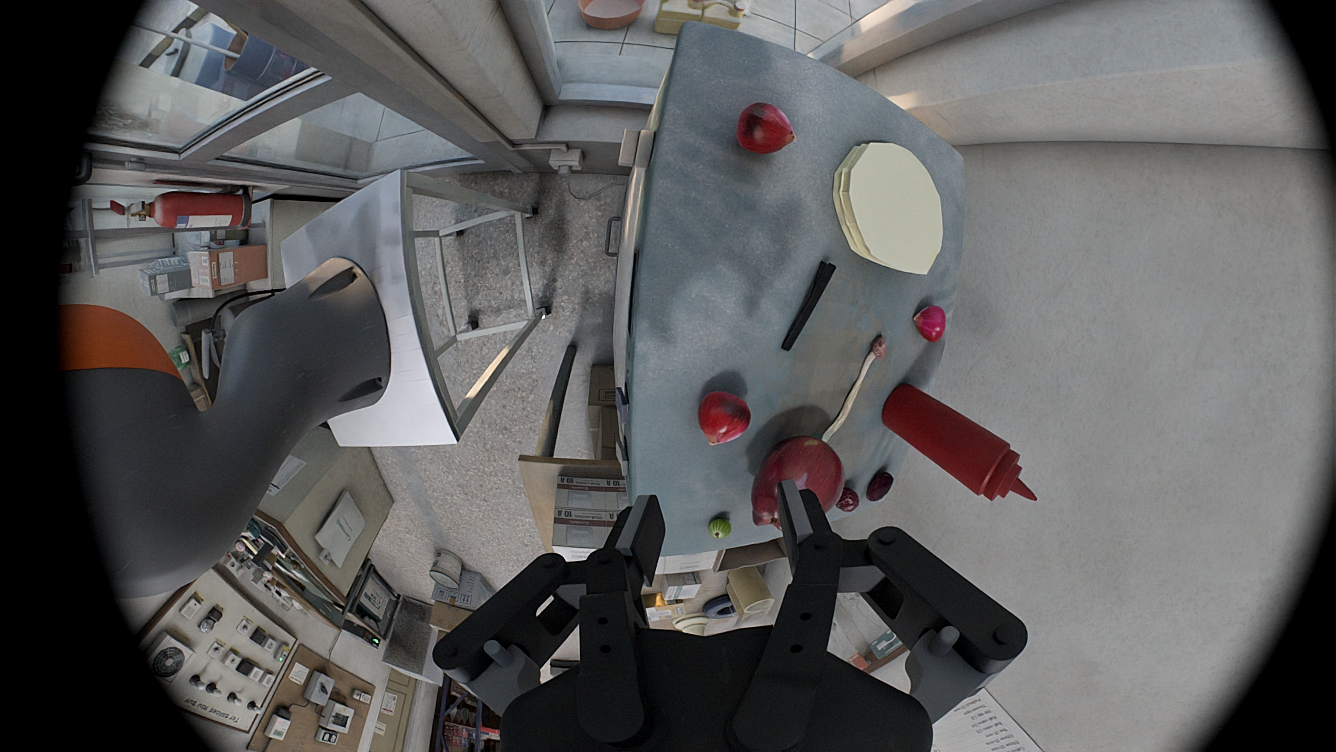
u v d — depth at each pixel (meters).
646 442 0.239
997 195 0.277
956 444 0.208
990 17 0.107
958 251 0.291
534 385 1.218
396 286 0.269
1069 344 0.185
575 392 1.279
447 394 0.356
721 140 0.193
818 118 0.205
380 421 0.293
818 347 0.259
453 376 1.090
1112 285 0.122
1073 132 0.119
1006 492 0.150
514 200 1.004
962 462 0.196
